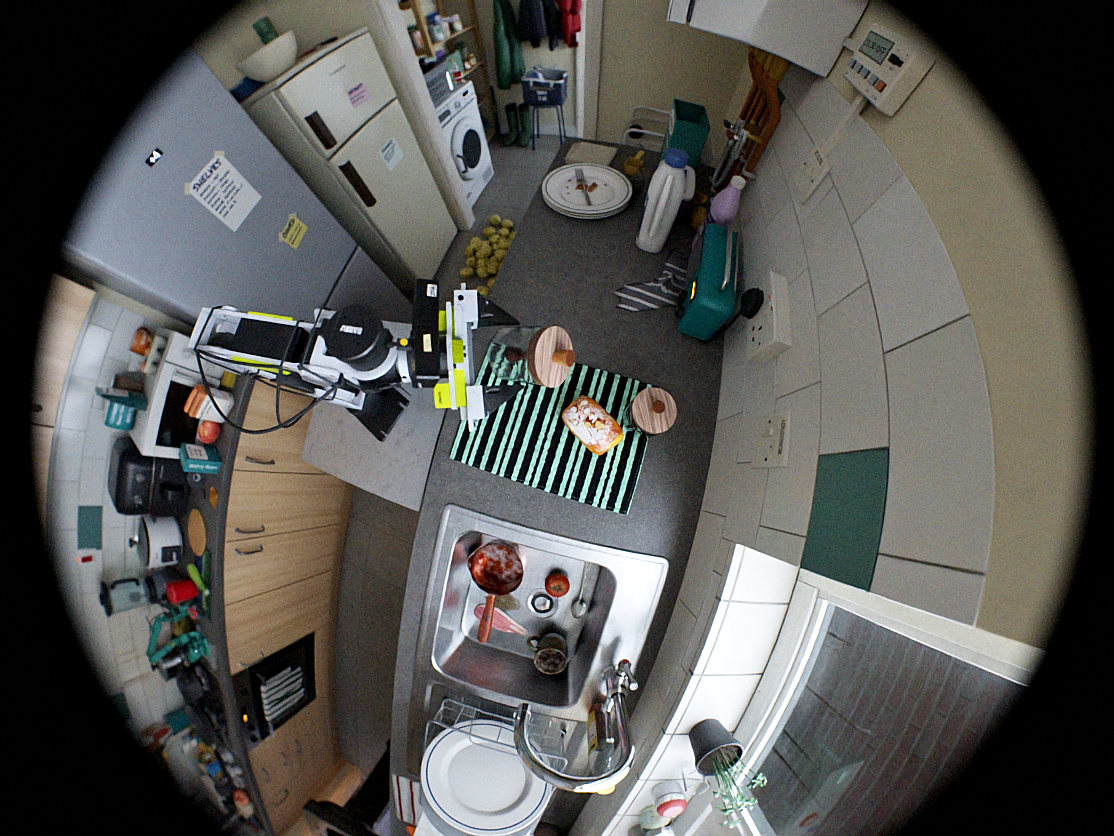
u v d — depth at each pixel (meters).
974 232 0.072
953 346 0.109
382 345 0.240
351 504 1.472
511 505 0.576
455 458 0.592
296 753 0.677
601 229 0.694
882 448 0.183
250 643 0.644
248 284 0.547
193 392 0.487
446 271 1.729
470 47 1.161
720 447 0.550
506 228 1.738
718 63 0.498
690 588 0.495
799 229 0.339
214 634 0.489
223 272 0.448
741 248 0.573
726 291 0.483
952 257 0.099
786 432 0.337
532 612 0.682
